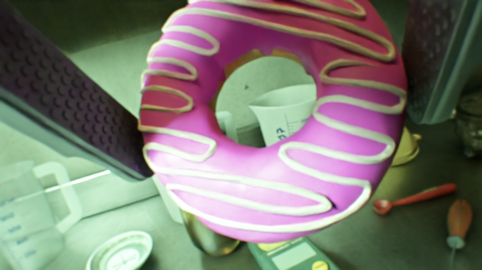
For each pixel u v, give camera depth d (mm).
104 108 103
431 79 78
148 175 121
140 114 114
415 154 482
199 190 94
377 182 87
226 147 98
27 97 73
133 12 493
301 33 98
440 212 352
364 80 85
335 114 86
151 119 107
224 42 111
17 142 500
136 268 360
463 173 409
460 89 79
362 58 89
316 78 101
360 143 82
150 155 108
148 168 122
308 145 84
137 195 565
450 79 73
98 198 547
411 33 83
